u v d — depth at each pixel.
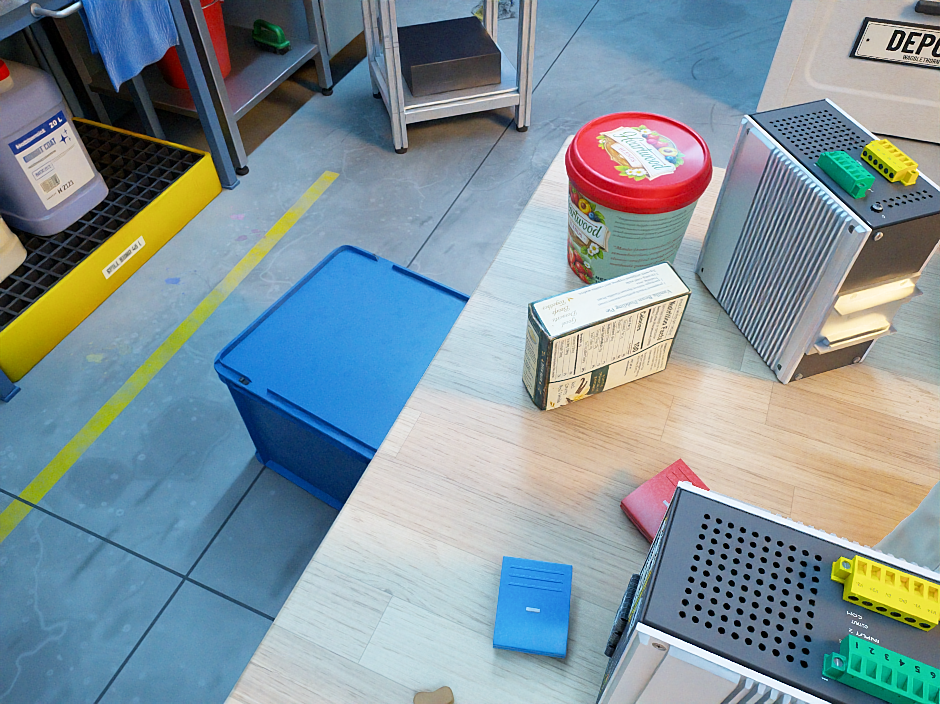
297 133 2.308
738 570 0.282
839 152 0.451
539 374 0.492
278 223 2.007
